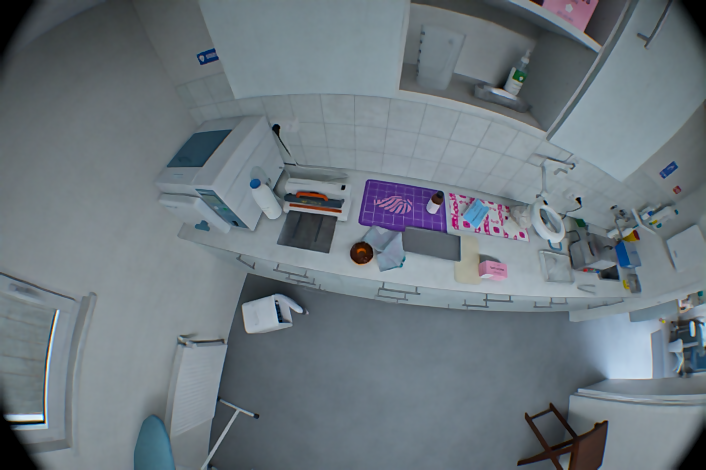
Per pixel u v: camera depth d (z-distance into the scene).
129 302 0.562
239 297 1.578
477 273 0.797
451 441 1.000
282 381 1.265
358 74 0.357
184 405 0.719
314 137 0.907
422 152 0.883
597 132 0.269
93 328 0.349
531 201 0.972
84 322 0.302
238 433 0.995
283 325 1.262
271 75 0.368
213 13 0.210
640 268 0.686
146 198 0.646
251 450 0.931
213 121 0.778
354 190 1.008
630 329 1.144
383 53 0.306
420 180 1.050
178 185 0.579
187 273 0.975
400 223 0.915
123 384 0.419
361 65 0.337
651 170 0.382
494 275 0.733
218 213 0.753
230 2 0.198
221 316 1.324
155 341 0.689
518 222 0.861
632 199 0.593
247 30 0.262
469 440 0.983
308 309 1.558
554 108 0.316
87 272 0.359
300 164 1.104
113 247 0.489
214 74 0.592
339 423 1.120
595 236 0.659
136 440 0.339
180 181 0.579
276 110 0.775
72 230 0.293
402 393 1.238
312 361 1.358
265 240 0.871
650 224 0.551
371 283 0.966
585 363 1.122
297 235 0.831
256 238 0.875
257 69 0.352
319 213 0.886
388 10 0.226
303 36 0.284
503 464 0.794
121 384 0.408
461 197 1.000
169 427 0.556
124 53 0.289
